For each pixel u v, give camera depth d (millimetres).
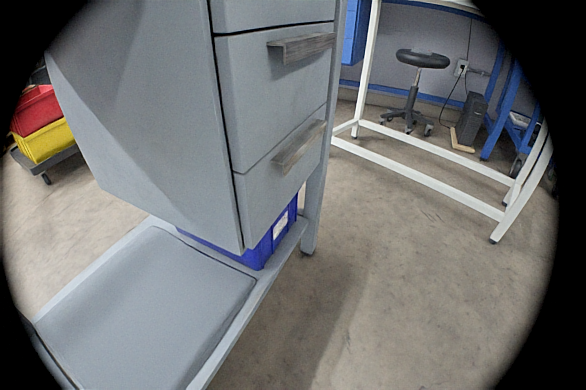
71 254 890
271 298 767
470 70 1584
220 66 227
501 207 1078
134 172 418
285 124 365
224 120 286
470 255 873
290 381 591
